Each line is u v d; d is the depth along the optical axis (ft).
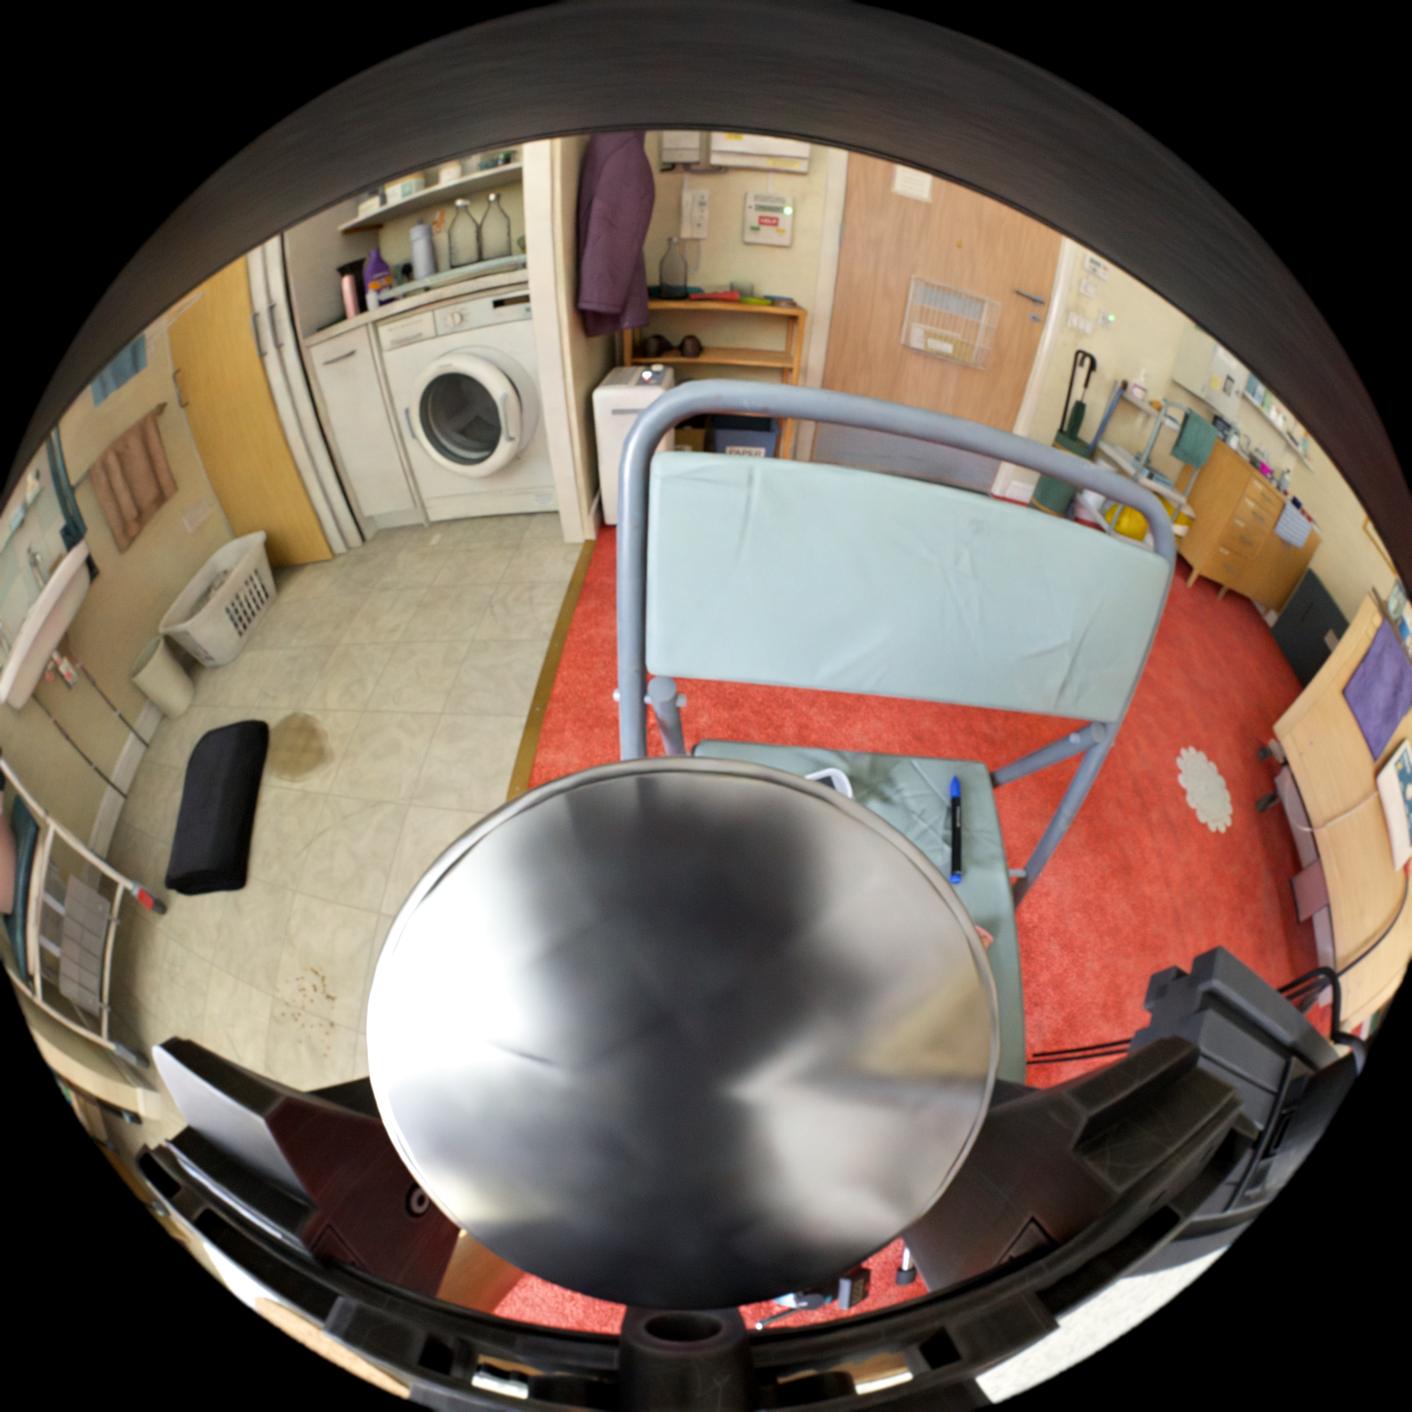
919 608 0.971
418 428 4.120
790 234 3.715
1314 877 1.922
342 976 2.320
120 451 1.723
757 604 0.999
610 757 3.416
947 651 1.014
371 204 2.300
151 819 2.674
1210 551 4.903
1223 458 4.000
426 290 3.329
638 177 2.292
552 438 4.006
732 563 0.958
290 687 3.721
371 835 2.935
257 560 4.038
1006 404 5.270
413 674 3.832
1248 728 3.823
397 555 4.958
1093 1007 2.275
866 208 3.335
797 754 1.648
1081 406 4.527
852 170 2.889
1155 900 2.685
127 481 2.021
